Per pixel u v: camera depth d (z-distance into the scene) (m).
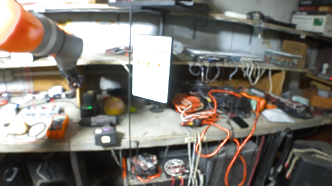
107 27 1.380
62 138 0.849
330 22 1.399
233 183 1.238
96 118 0.962
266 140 1.214
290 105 1.306
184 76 1.679
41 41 0.476
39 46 0.497
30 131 0.869
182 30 1.527
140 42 1.036
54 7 0.995
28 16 0.376
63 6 1.007
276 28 1.448
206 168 1.129
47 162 1.308
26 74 1.332
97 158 1.778
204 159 1.154
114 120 0.987
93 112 1.043
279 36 1.779
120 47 1.317
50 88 1.361
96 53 1.403
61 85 1.446
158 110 1.214
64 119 0.941
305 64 2.005
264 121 1.174
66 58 0.738
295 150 1.241
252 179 1.334
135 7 0.928
